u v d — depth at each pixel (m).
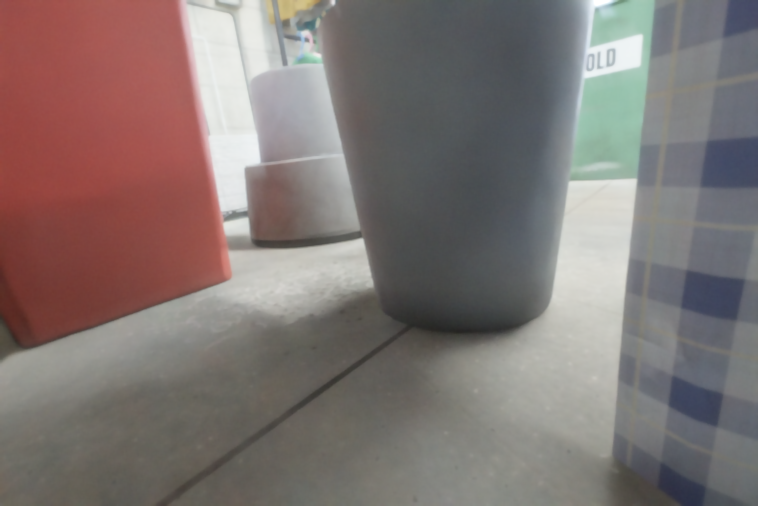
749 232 0.116
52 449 0.238
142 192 0.465
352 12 0.259
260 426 0.238
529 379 0.253
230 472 0.203
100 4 0.404
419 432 0.217
